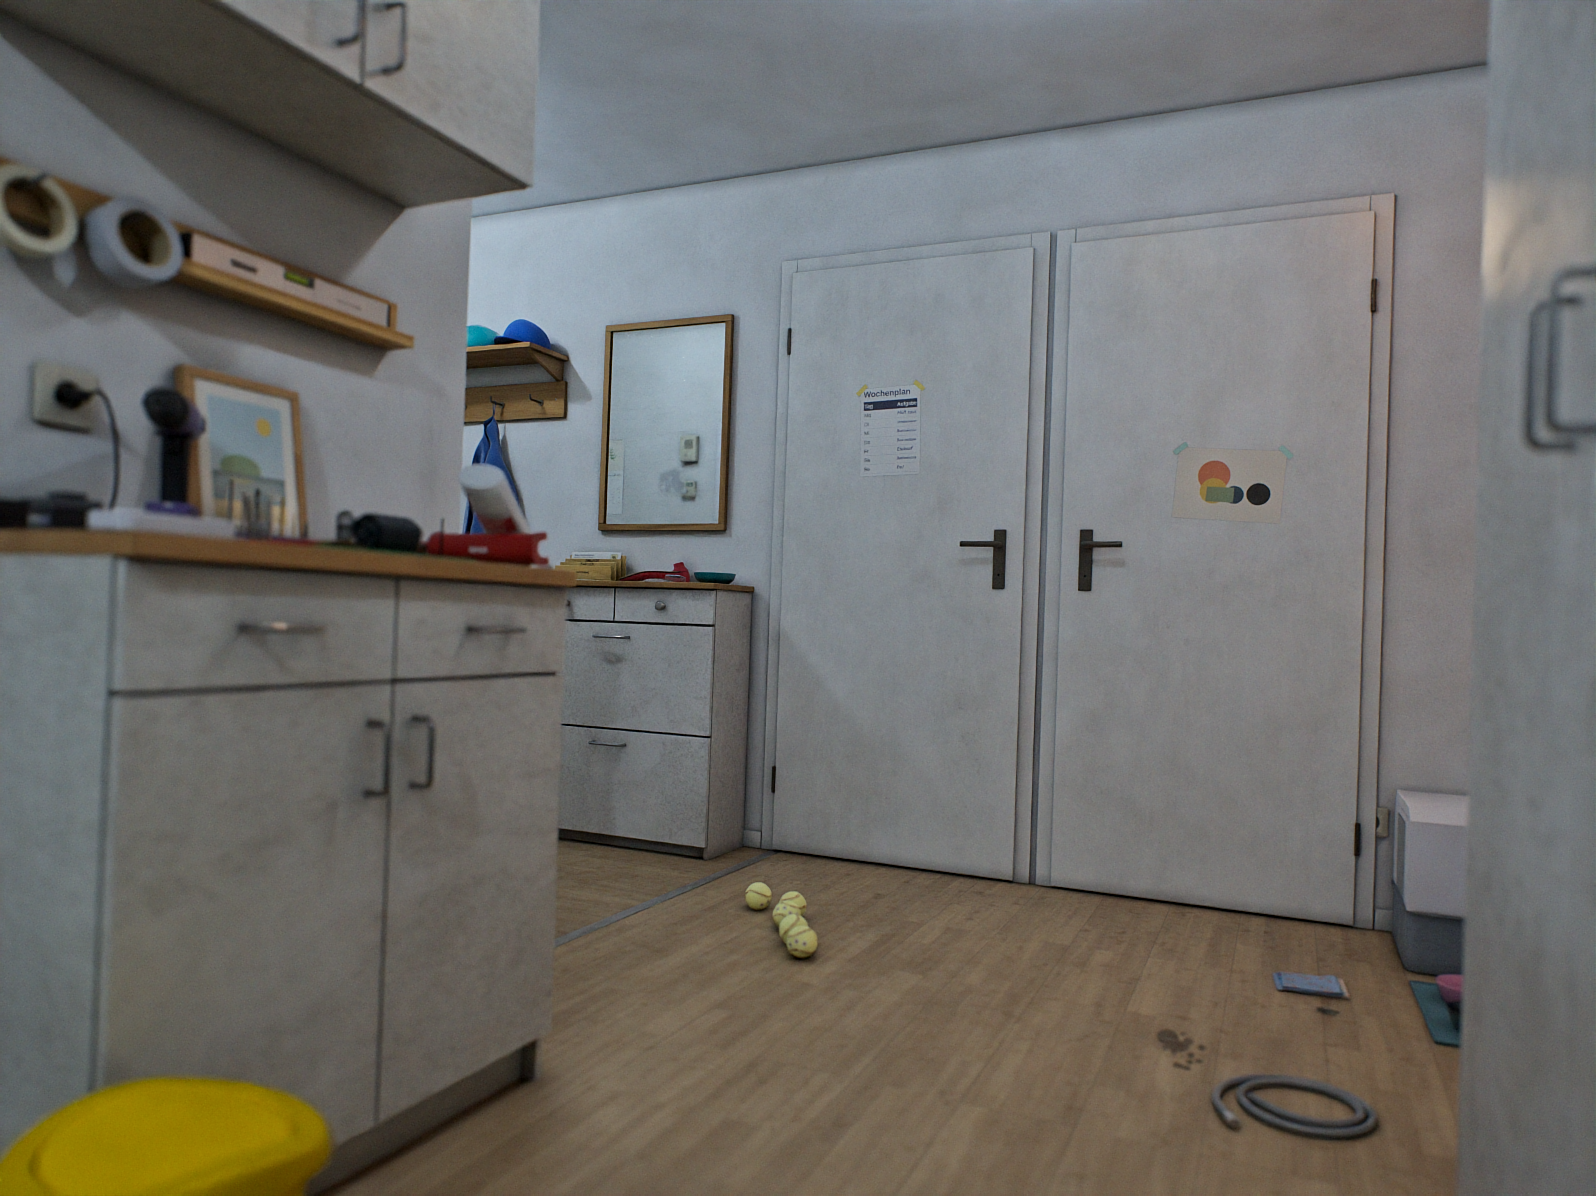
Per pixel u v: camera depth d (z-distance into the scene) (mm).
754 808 3887
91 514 1226
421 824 1597
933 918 3024
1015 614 3490
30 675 1239
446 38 1746
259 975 1350
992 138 3583
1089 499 3403
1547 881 1011
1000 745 3499
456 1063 1680
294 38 1484
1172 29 2897
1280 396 3186
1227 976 2604
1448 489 3031
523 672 1801
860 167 3779
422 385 2132
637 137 3670
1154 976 2584
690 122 3544
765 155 3777
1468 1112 1383
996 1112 1831
